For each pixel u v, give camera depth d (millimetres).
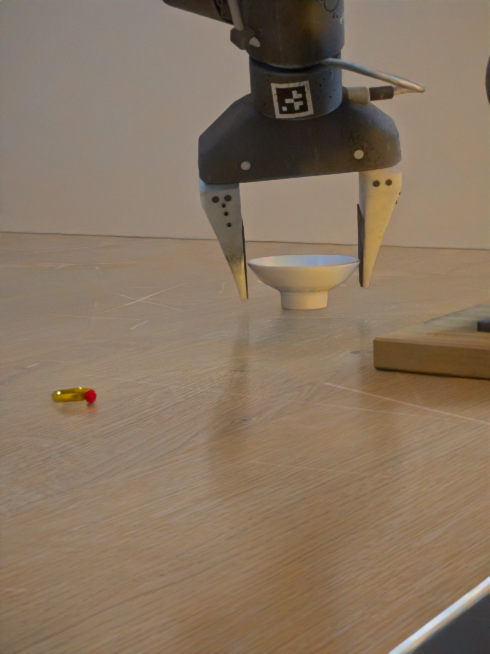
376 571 357
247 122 776
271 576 355
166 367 662
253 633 316
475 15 1182
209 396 590
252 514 411
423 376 624
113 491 440
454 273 1031
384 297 902
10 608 336
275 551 375
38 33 1469
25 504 428
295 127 779
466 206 1213
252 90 776
